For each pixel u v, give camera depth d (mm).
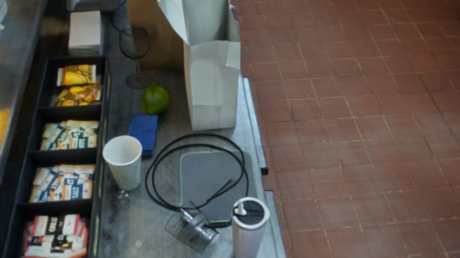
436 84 2694
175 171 1114
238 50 1034
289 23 3059
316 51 2871
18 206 969
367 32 3012
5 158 961
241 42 2916
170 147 1163
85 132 1144
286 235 2021
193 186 1081
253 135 1201
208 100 1136
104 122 1150
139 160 1022
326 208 2117
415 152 2349
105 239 991
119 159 1074
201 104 1139
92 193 1038
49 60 1276
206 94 1121
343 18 3109
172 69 1360
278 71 2739
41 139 1161
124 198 1061
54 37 1448
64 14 1530
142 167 1120
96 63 1300
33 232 954
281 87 2647
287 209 2109
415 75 2742
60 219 971
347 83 2682
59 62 1284
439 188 2207
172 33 1279
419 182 2225
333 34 2991
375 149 2357
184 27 1033
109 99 1256
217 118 1184
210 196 1064
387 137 2412
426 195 2176
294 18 3097
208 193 1069
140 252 973
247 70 2738
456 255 1976
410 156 2331
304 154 2324
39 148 1141
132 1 1196
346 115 2512
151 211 1039
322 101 2579
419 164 2298
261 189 1086
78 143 1113
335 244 1998
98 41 1343
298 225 2056
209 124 1192
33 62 1367
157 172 1111
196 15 1162
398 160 2313
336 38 2964
